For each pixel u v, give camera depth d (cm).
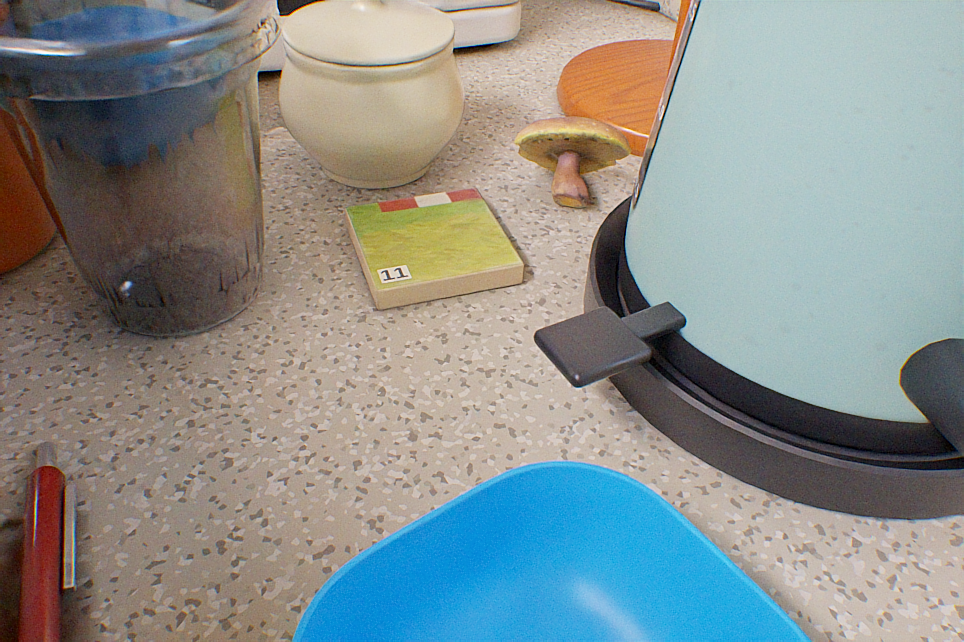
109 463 25.3
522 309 32.1
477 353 30.0
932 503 24.4
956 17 17.9
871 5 18.7
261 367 28.9
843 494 24.4
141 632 21.1
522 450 26.5
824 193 21.1
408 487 25.1
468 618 20.7
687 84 24.5
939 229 20.3
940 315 21.6
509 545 21.3
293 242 34.9
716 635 19.2
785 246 22.3
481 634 20.7
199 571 22.5
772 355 24.0
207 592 22.1
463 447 26.4
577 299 32.7
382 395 28.1
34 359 28.7
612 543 21.2
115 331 30.0
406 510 24.4
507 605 21.2
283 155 40.7
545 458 26.2
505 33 51.2
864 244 21.1
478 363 29.6
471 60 51.1
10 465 25.1
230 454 25.8
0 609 21.4
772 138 21.5
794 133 21.0
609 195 39.1
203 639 21.0
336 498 24.7
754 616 18.0
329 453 26.0
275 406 27.5
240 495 24.6
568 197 36.8
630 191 39.5
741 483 25.8
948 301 21.3
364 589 18.5
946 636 22.0
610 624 21.0
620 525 20.8
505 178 39.9
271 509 24.2
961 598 23.0
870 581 23.3
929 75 18.7
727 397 25.8
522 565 21.6
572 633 21.0
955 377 20.7
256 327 30.5
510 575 21.4
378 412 27.5
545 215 37.5
